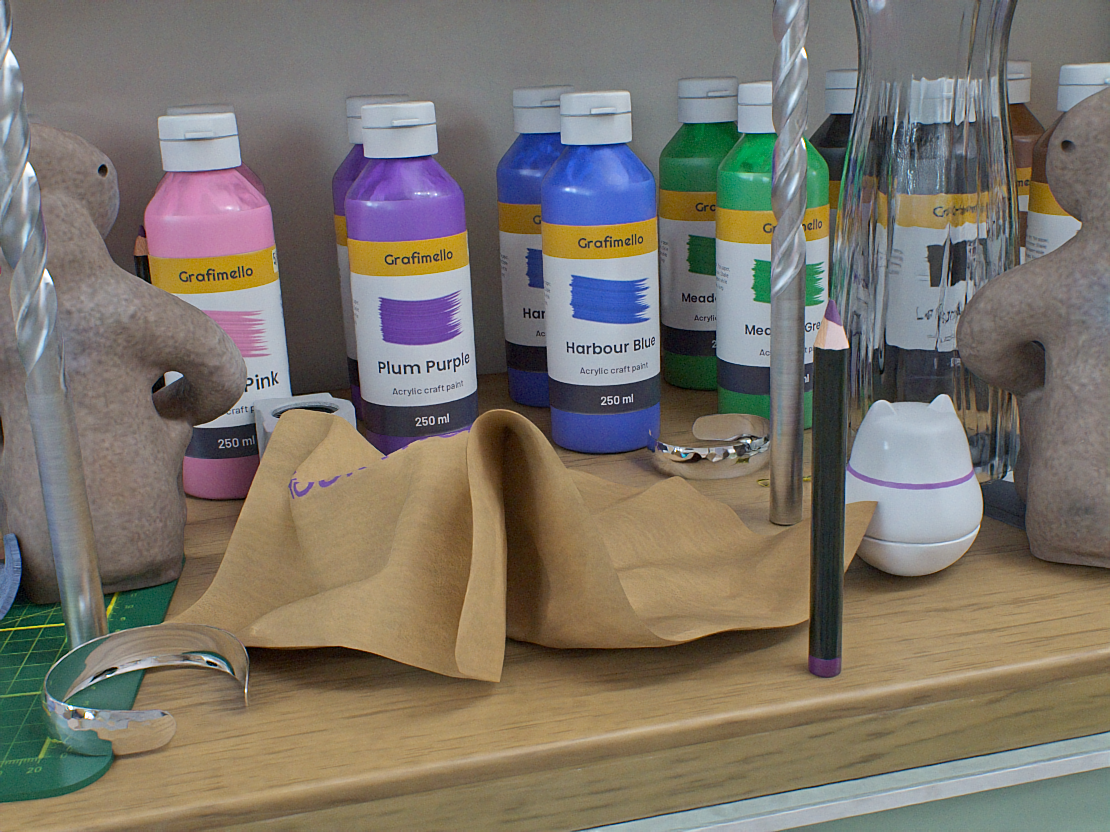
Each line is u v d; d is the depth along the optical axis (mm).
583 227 575
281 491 459
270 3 675
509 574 423
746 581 454
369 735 372
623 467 588
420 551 398
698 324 692
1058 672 399
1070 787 416
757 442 570
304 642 397
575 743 365
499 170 663
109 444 454
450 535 406
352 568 421
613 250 577
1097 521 443
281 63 685
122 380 456
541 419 666
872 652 407
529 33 712
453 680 401
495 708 384
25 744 371
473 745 364
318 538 423
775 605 432
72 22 655
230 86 682
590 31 720
